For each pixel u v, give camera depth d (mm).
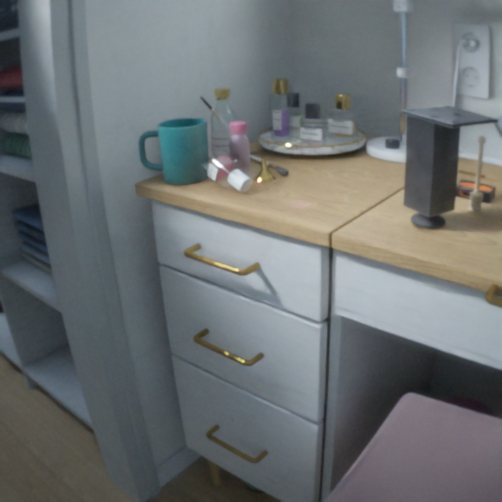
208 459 1124
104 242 941
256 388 922
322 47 1185
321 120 1263
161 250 951
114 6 833
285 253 770
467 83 998
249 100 1169
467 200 788
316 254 735
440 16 980
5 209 1391
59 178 864
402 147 999
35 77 815
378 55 1106
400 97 977
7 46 1251
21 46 816
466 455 691
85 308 962
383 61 1105
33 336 1561
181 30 965
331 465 907
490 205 768
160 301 1107
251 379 922
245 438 1002
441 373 1295
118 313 1005
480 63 955
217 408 1022
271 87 1216
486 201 772
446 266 602
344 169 937
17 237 1444
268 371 885
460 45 905
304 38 1205
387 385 1015
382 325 711
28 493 1192
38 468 1279
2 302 1453
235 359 868
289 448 928
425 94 1073
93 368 1037
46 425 1440
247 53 1124
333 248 740
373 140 1049
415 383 1166
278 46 1197
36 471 1268
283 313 817
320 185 862
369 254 666
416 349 1101
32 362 1575
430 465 683
